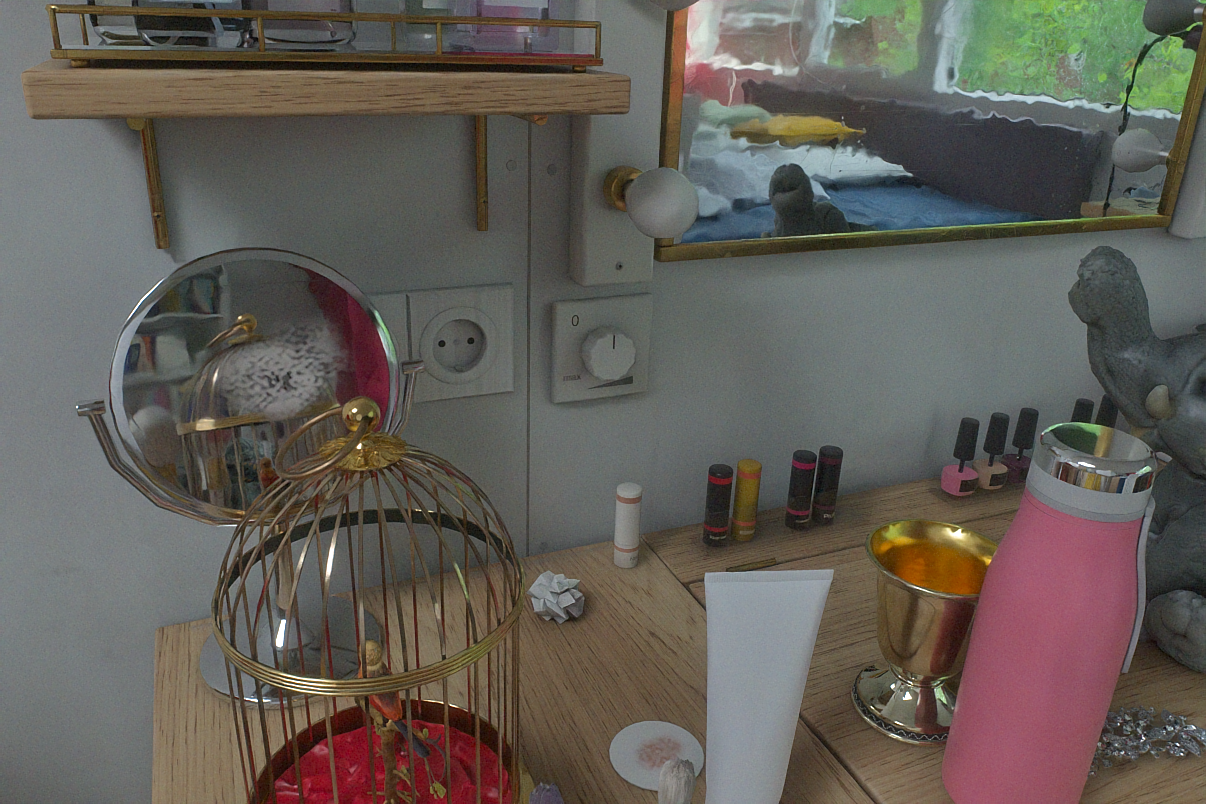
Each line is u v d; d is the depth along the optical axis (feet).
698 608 2.235
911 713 1.842
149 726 2.219
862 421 2.784
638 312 2.307
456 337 2.168
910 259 2.631
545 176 2.116
